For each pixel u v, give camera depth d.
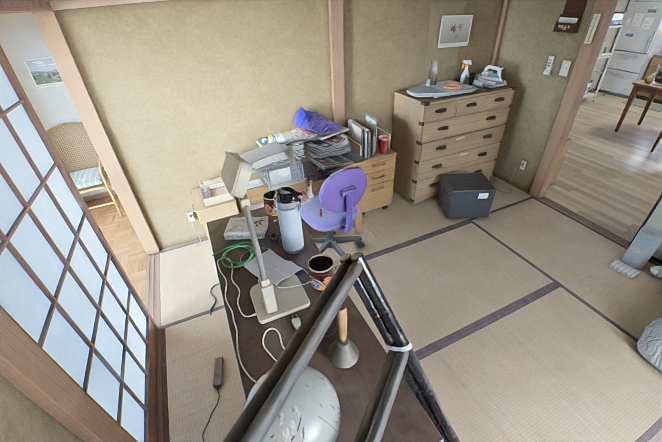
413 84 2.949
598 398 1.582
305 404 0.558
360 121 2.923
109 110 2.075
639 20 5.325
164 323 2.104
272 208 1.370
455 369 1.763
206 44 2.113
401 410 0.727
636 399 1.562
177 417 1.612
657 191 3.158
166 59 2.063
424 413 0.719
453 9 2.716
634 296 2.097
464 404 1.606
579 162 3.751
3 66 1.118
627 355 1.760
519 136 3.174
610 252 2.462
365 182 2.140
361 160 2.384
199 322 2.102
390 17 2.531
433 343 1.902
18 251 0.948
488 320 2.014
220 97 2.325
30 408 0.797
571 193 3.194
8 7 1.190
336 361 0.821
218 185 2.490
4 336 0.738
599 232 2.671
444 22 2.729
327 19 2.346
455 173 2.996
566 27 2.442
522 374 1.715
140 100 2.122
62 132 3.055
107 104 2.053
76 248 1.335
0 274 0.843
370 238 2.749
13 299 0.866
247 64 2.284
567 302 2.093
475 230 2.773
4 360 0.721
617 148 4.040
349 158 2.401
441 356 1.831
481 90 2.832
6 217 0.935
